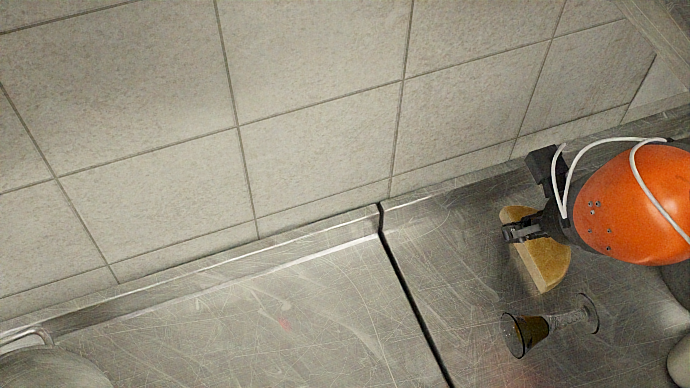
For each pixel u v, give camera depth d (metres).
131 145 0.725
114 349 0.933
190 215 0.869
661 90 1.041
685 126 1.123
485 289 0.986
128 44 0.617
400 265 1.006
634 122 1.078
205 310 0.965
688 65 0.433
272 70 0.711
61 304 0.904
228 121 0.751
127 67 0.638
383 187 0.986
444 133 0.928
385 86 0.800
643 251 0.690
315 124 0.811
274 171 0.857
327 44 0.710
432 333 0.949
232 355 0.930
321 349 0.935
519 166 1.030
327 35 0.699
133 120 0.697
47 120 0.655
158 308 0.966
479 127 0.948
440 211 1.049
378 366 0.923
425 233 1.035
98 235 0.832
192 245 0.927
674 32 0.436
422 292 0.982
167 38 0.628
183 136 0.744
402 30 0.733
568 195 0.826
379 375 0.916
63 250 0.831
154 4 0.593
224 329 0.950
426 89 0.834
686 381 0.880
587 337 0.946
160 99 0.687
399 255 1.015
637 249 0.694
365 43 0.729
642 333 0.950
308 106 0.779
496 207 1.061
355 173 0.929
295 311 0.965
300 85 0.746
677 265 0.949
